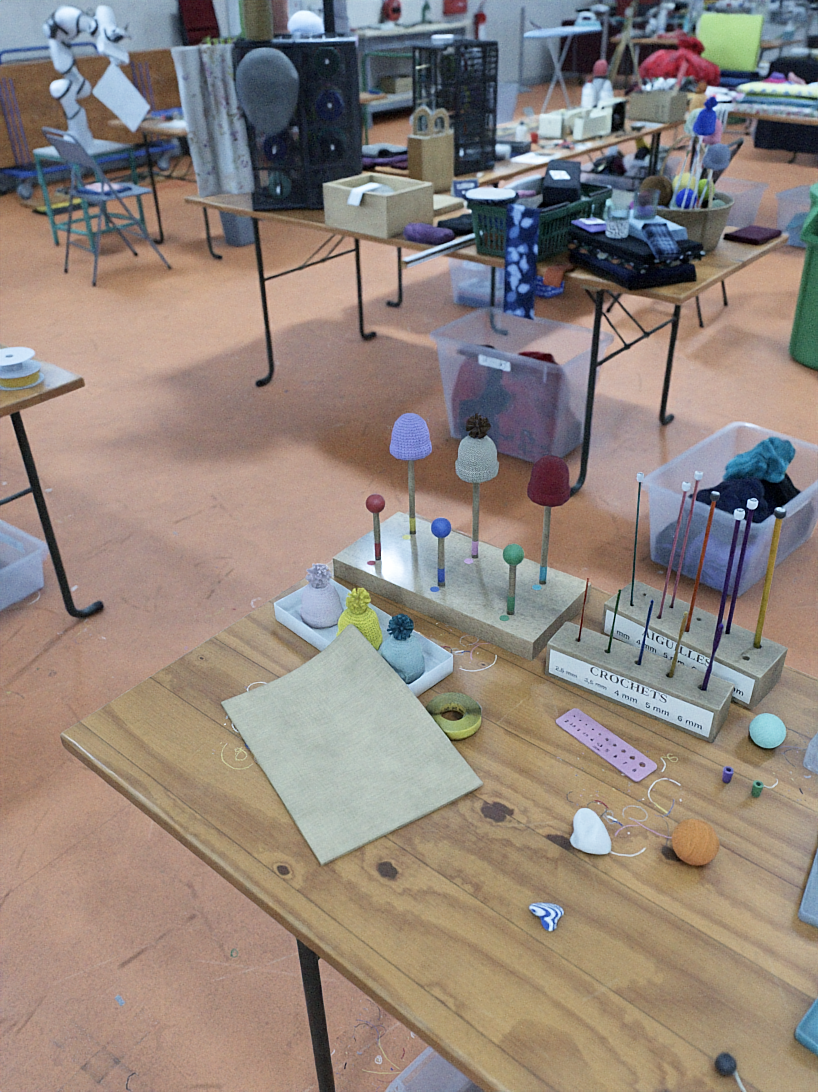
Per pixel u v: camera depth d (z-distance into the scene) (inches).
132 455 136.10
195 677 48.63
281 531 117.18
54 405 152.09
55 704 90.88
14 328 184.56
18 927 69.97
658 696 44.28
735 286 196.47
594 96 193.26
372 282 204.80
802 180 281.91
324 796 41.33
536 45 484.23
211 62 125.53
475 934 35.56
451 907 36.58
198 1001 64.68
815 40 298.54
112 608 104.11
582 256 107.83
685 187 111.12
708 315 181.54
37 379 83.35
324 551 113.03
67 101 217.96
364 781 42.03
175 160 333.80
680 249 100.80
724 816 40.08
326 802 41.03
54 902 71.76
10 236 246.66
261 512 121.30
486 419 50.09
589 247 106.90
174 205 273.09
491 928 35.76
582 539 113.97
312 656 49.86
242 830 40.05
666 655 48.03
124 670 94.98
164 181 302.30
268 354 156.01
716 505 102.25
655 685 44.09
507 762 43.04
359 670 47.05
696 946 34.91
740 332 173.22
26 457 89.99
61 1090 59.80
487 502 122.13
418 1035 33.01
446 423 142.83
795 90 197.31
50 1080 60.35
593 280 105.52
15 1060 61.50
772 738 42.62
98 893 72.36
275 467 131.87
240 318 186.49
